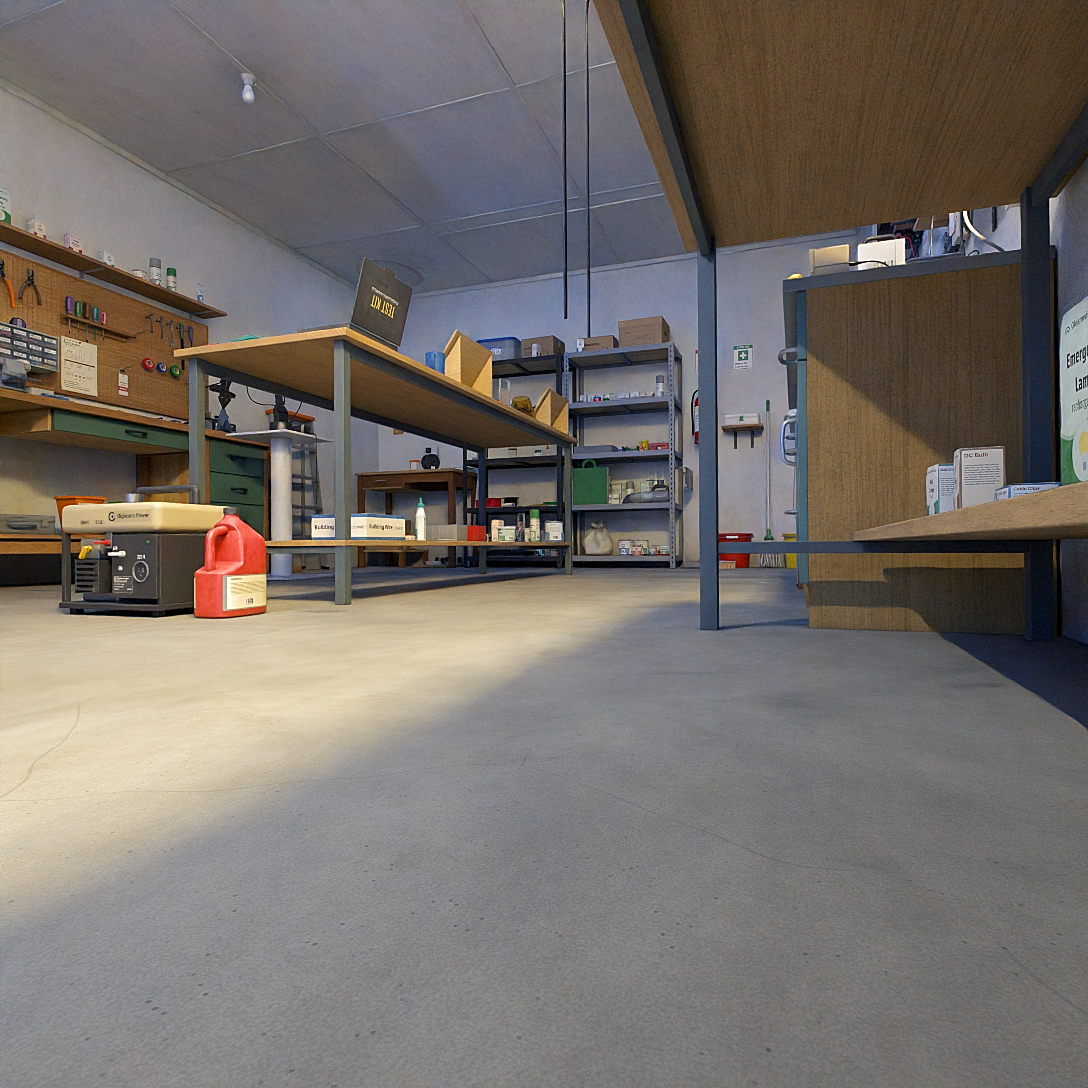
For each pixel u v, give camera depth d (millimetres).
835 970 289
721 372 5685
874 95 1006
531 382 6249
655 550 5661
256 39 3311
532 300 6249
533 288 6246
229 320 5010
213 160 4341
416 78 3594
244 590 1814
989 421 1369
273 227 5252
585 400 5884
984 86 987
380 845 414
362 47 3369
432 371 2622
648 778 530
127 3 3088
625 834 427
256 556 1861
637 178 4586
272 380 2688
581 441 6082
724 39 892
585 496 5649
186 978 287
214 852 406
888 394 1430
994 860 389
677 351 5585
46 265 3786
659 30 876
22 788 517
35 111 3737
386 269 2353
